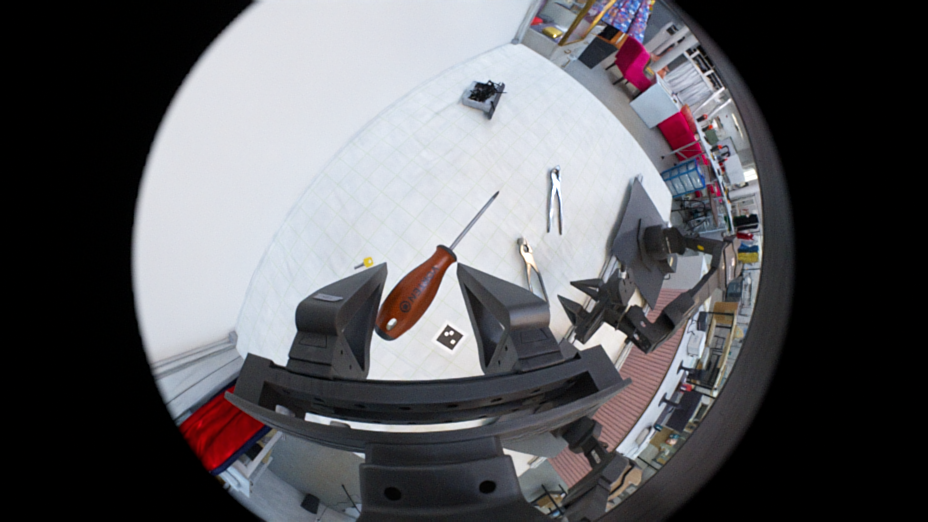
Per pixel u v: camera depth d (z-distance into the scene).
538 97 0.558
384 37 0.234
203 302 0.189
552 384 0.061
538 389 0.062
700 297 0.200
